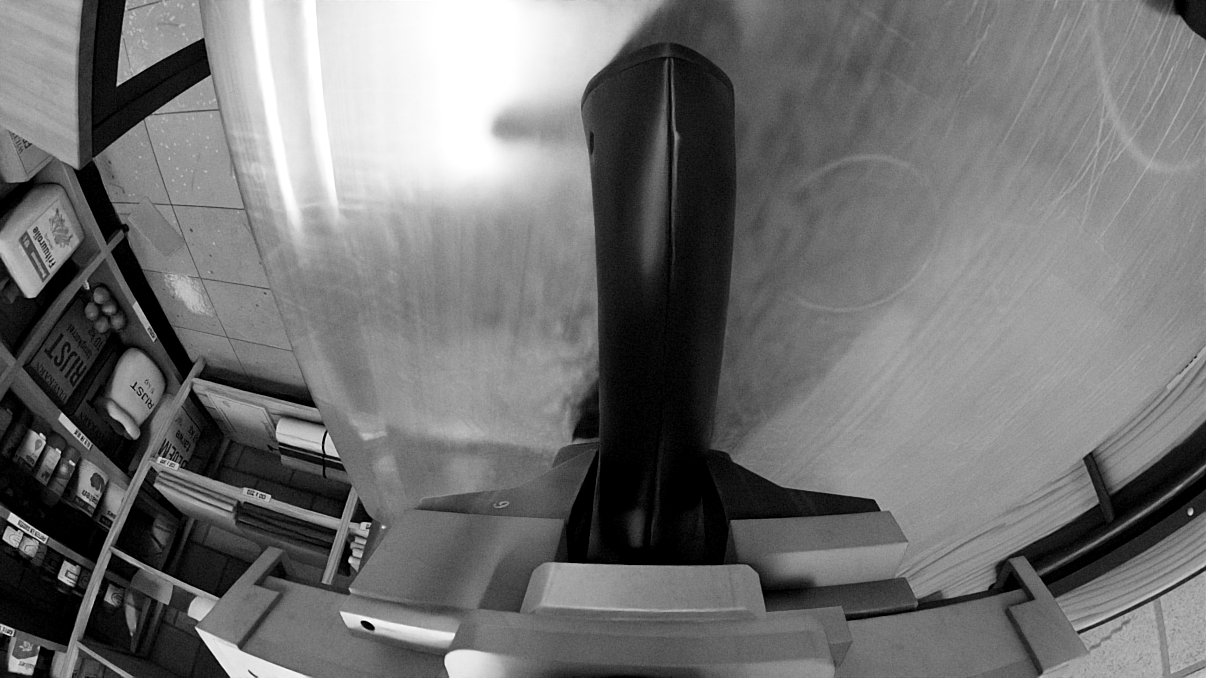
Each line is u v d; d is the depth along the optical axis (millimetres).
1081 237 102
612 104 88
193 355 1721
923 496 269
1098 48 51
